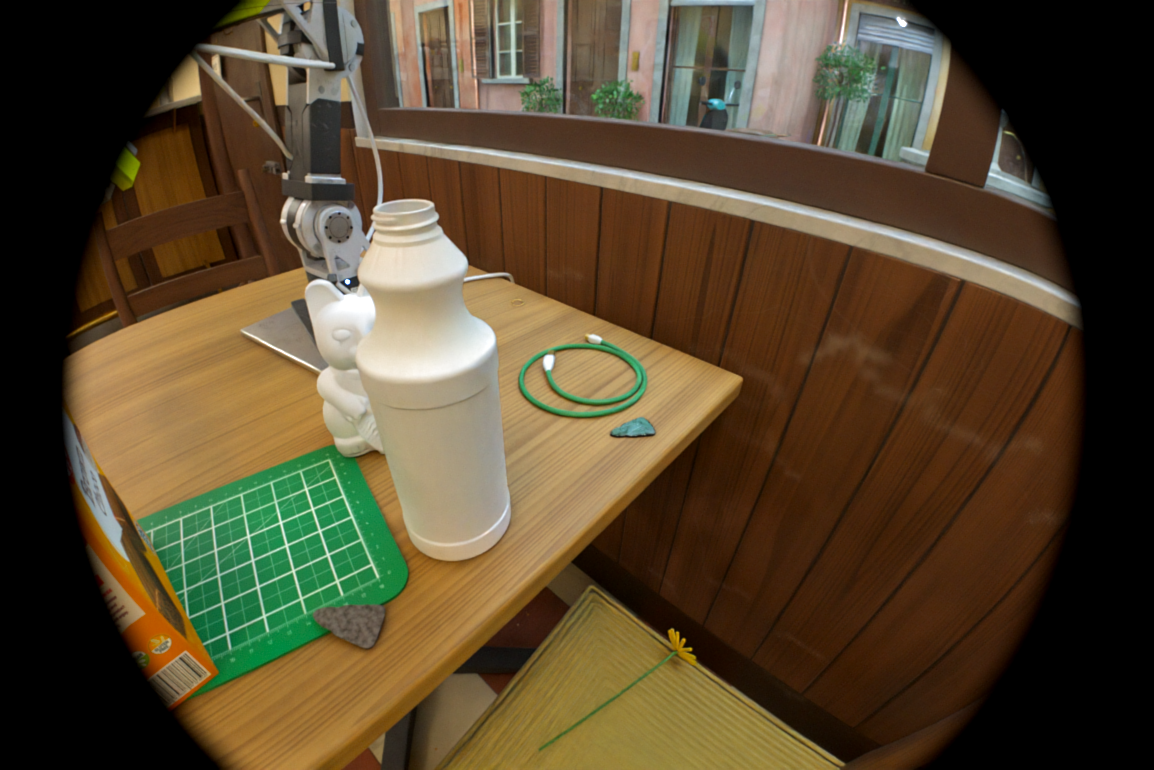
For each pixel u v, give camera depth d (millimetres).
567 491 369
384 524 332
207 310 633
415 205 220
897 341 438
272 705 225
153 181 1899
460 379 230
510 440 418
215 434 409
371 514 339
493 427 272
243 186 916
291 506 341
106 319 1827
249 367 507
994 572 449
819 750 432
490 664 889
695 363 541
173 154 1922
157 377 484
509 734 451
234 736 206
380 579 295
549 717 467
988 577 456
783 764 425
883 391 468
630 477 384
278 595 279
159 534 307
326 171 468
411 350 223
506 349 555
